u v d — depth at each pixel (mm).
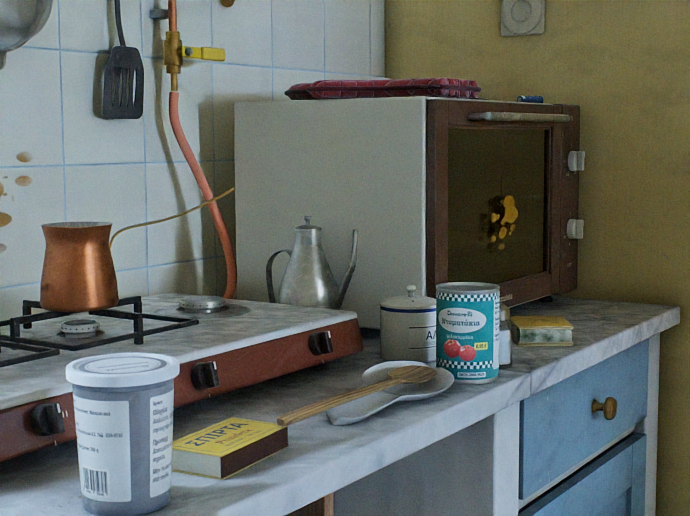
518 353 1416
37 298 1411
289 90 1594
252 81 1756
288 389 1221
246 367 1167
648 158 1821
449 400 1165
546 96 1913
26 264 1393
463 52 1997
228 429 976
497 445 1302
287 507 895
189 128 1637
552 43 1897
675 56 1780
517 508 1362
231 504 839
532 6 1899
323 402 1039
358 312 1507
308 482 919
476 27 1977
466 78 1998
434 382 1219
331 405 1045
